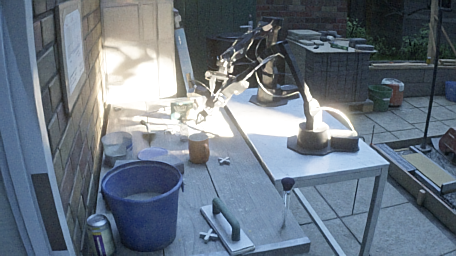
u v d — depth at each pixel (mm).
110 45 2078
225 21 3697
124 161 1398
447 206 2304
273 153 1535
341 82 4138
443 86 5009
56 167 813
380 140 3633
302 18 4680
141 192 1125
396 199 2660
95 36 1741
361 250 1615
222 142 1672
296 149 1546
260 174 1413
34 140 700
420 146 3294
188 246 1037
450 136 3088
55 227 777
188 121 1894
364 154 1514
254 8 3719
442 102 4766
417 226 2335
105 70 2123
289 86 2200
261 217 1165
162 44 2140
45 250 780
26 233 768
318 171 1394
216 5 3617
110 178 1043
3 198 771
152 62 2163
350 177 1420
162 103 2152
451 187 2586
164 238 1010
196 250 1022
